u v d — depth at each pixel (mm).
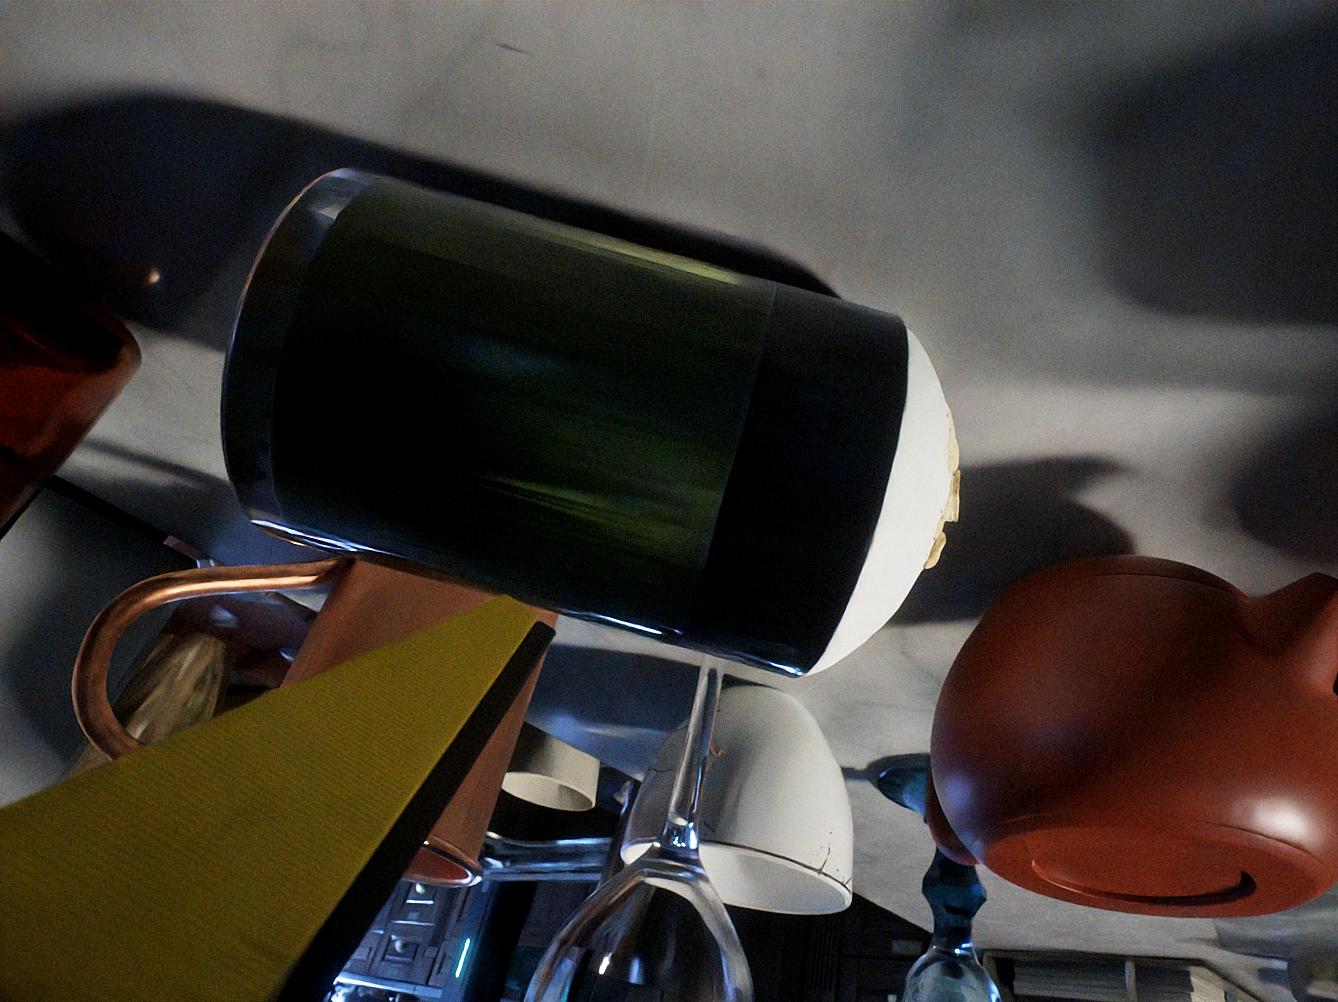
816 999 2216
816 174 156
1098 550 227
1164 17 124
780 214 164
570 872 1240
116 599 227
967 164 148
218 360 240
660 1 137
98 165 190
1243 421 182
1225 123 134
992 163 147
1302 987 459
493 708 59
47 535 319
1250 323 162
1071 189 148
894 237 163
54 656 309
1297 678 167
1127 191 146
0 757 290
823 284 175
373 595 255
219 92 168
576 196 170
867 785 407
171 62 165
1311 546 209
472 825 242
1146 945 536
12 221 211
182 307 224
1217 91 131
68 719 307
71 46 167
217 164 183
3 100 181
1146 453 195
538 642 67
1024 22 129
